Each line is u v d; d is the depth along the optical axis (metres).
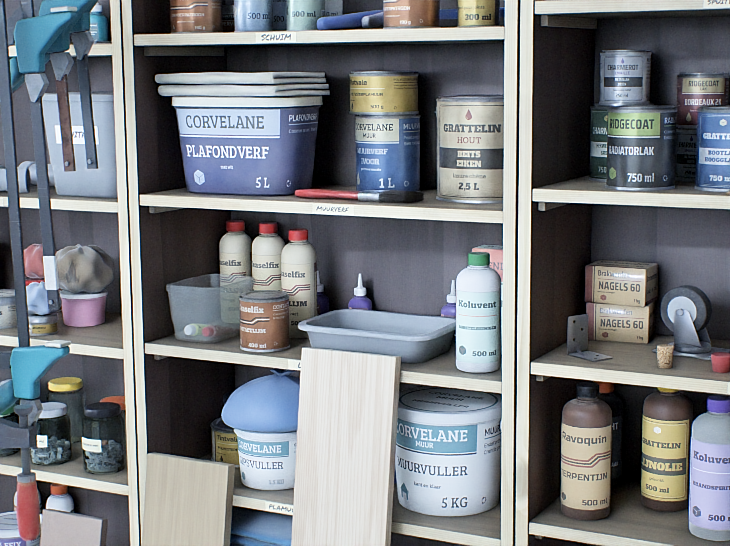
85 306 2.562
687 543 1.953
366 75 2.216
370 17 2.125
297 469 2.179
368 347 2.185
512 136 1.969
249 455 2.320
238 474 2.415
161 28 2.330
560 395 2.145
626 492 2.186
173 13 2.274
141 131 2.298
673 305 2.061
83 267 2.534
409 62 2.342
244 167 2.247
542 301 2.042
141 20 2.279
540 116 1.982
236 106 2.224
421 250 2.383
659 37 2.134
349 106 2.409
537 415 2.055
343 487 2.140
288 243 2.510
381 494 2.109
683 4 1.831
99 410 2.456
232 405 2.319
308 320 2.270
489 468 2.188
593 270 2.151
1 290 2.636
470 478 2.170
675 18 2.119
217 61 2.489
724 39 2.088
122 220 2.324
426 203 2.113
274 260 2.457
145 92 2.301
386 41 2.046
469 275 2.073
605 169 2.067
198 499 2.307
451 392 2.283
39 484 2.887
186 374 2.465
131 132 2.289
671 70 2.133
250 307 2.253
